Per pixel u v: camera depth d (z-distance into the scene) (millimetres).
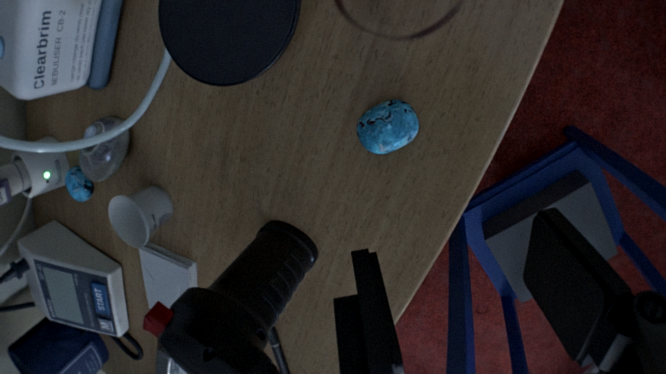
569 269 83
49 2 170
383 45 210
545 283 98
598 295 71
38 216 380
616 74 859
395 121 200
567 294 85
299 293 294
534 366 1281
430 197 236
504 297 1041
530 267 107
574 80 904
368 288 85
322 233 267
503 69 197
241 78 174
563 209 801
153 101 265
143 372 438
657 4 743
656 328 57
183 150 273
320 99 232
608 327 69
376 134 203
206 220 292
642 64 822
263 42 164
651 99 847
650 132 879
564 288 87
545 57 906
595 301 72
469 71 202
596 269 74
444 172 228
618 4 786
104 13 224
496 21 188
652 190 481
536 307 1184
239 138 257
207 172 275
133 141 285
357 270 91
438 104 214
